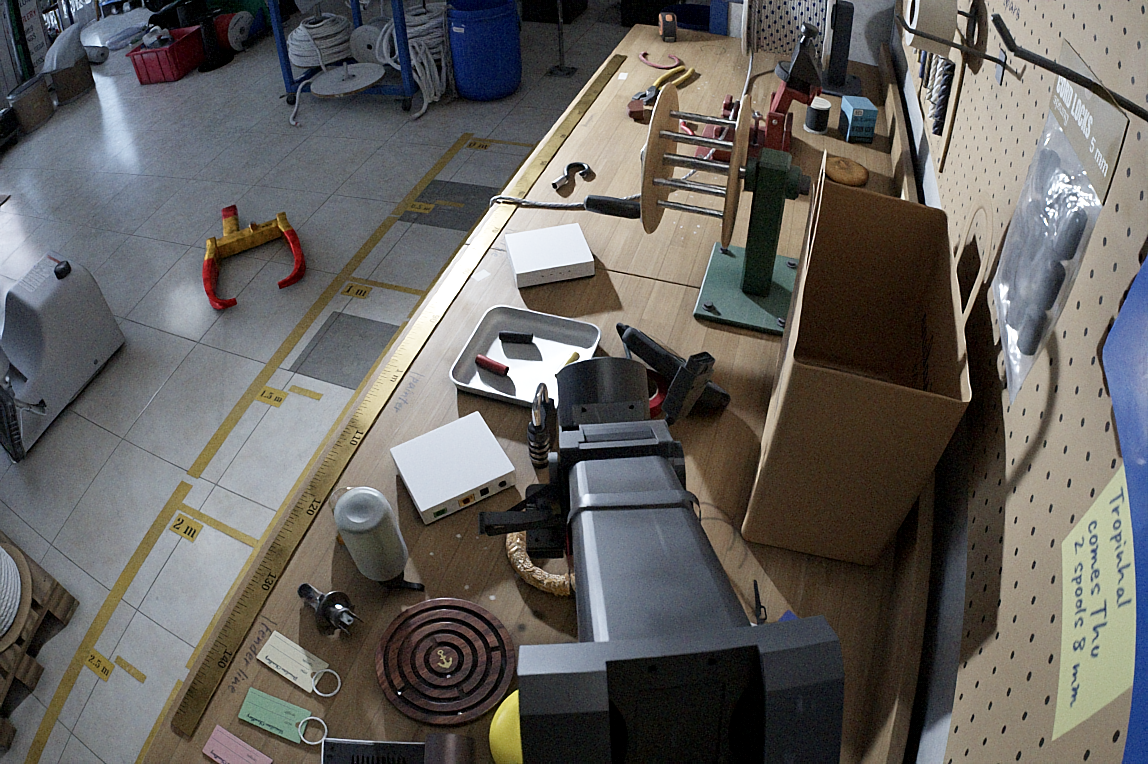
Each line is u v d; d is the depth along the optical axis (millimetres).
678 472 390
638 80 1425
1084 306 333
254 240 2552
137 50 4124
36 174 3460
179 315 2334
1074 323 346
